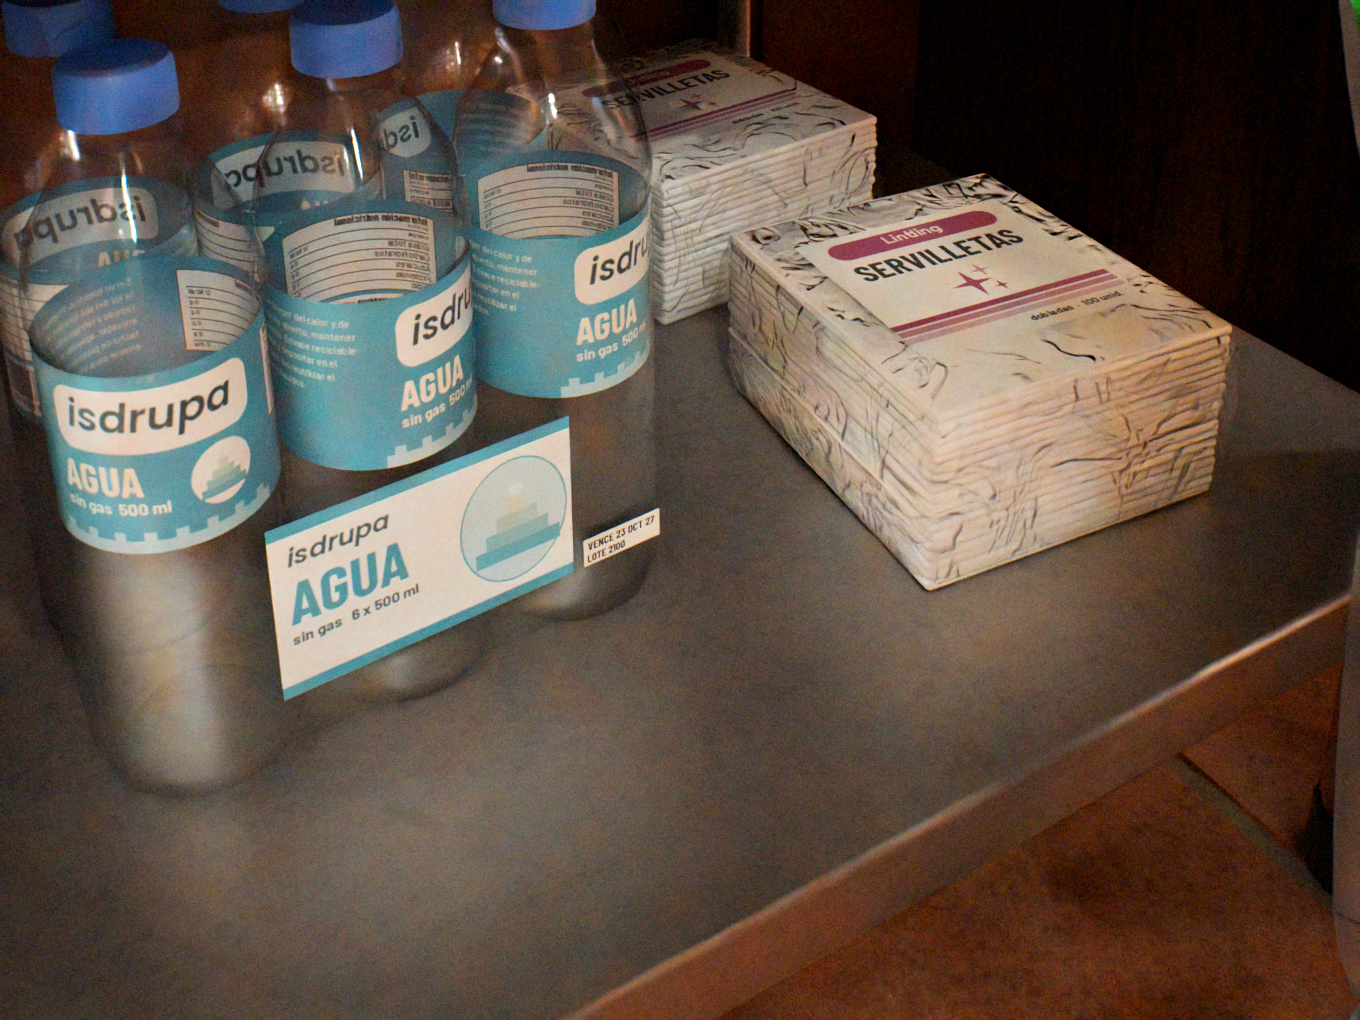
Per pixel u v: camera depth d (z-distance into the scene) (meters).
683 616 0.494
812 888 0.398
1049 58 0.954
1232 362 0.625
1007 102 0.997
